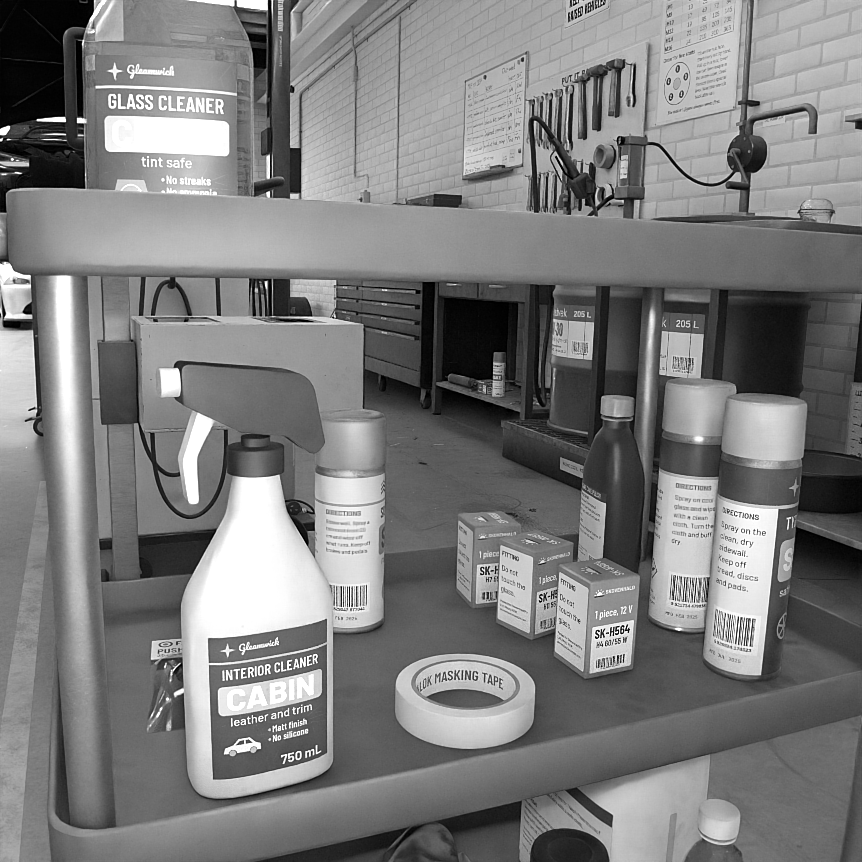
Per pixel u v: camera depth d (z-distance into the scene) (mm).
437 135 6431
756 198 3455
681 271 524
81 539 428
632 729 572
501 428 4750
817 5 3104
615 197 3479
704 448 773
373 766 573
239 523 518
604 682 703
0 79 5960
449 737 598
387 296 5695
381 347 5852
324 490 772
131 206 399
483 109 5668
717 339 2634
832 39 3055
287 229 429
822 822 1301
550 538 808
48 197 386
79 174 5357
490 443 4310
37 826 1246
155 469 2141
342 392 1709
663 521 804
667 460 795
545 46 4922
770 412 669
